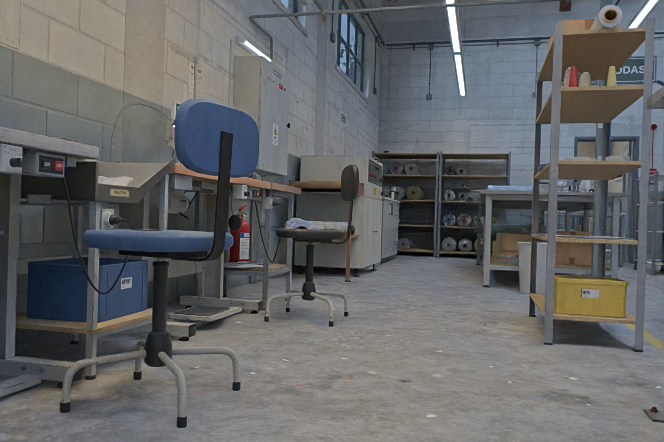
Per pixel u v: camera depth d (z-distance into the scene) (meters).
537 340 2.854
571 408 1.792
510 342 2.784
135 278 2.266
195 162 1.529
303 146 6.327
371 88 10.001
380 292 4.609
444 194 9.748
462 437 1.518
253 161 1.745
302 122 6.264
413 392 1.909
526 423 1.642
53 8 2.620
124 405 1.688
